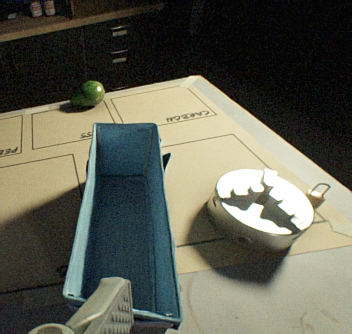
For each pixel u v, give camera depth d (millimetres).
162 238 302
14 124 744
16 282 395
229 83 2318
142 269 375
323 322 301
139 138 432
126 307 96
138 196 474
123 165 495
